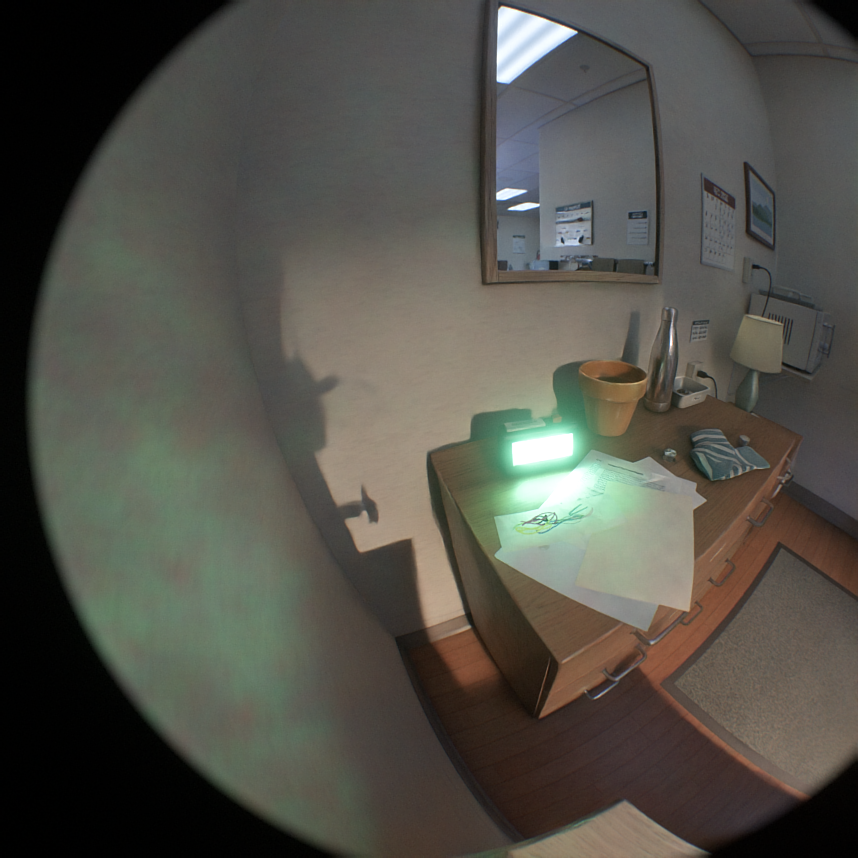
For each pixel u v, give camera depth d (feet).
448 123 1.211
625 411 1.896
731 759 0.879
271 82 0.562
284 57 0.490
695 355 3.219
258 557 0.767
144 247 0.270
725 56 1.700
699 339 3.133
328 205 1.127
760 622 2.450
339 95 0.841
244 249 0.973
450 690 2.224
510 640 1.428
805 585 2.658
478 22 0.867
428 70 0.978
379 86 0.918
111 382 0.207
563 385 2.327
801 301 2.829
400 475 1.908
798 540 3.485
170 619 0.193
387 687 1.370
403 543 2.122
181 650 0.167
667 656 2.444
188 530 0.416
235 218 0.873
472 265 1.646
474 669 2.498
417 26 0.749
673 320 2.036
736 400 3.337
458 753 1.504
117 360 0.229
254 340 1.172
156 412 0.388
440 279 1.589
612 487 1.546
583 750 1.533
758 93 2.313
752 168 2.641
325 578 1.432
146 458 0.316
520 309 1.908
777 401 4.662
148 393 0.358
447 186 1.386
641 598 0.942
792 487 4.464
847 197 2.146
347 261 1.300
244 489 0.850
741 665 2.002
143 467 0.297
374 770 0.454
